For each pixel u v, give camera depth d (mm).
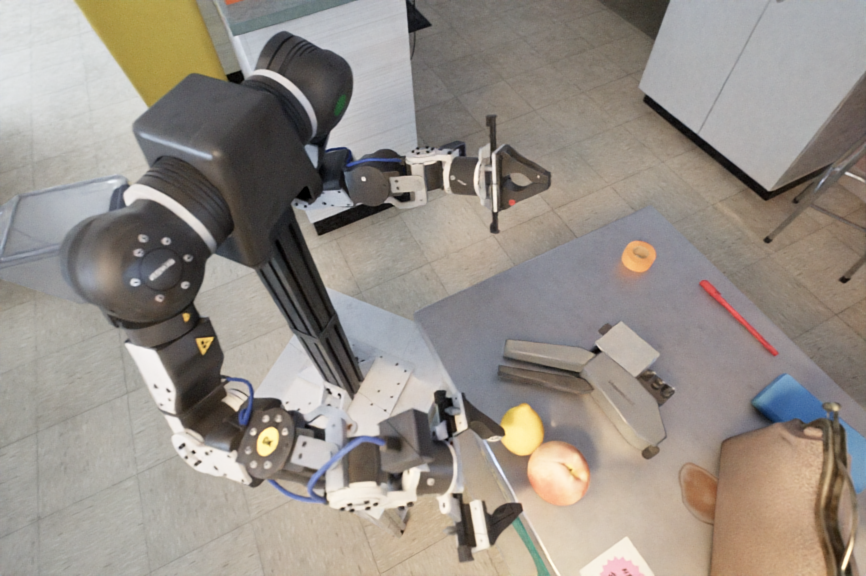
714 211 1951
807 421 629
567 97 2405
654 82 2171
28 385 1675
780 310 1689
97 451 1534
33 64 2827
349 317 1216
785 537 456
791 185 1962
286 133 505
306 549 1350
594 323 740
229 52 2402
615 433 647
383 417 1058
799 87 1621
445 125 2333
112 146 2373
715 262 1814
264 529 1384
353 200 742
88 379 1676
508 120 2330
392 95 1608
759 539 477
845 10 1421
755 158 1869
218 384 548
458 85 2506
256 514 1407
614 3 2877
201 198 456
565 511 597
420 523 1372
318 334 806
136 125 457
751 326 716
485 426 548
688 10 1879
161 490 1458
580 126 2280
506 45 2688
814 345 1610
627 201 2005
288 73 545
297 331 823
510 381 695
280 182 524
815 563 429
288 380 1129
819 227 1880
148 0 1697
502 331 740
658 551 569
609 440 642
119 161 2308
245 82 528
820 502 457
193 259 448
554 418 662
